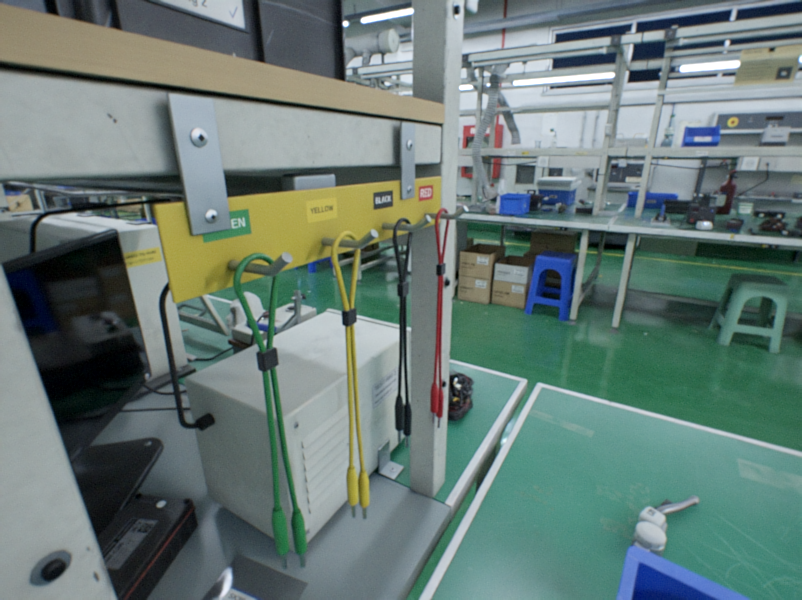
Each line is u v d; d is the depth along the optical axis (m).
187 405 0.799
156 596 0.454
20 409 0.158
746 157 2.719
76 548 0.185
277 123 0.242
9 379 0.154
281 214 0.248
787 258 5.150
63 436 0.545
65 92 0.155
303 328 0.645
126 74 0.169
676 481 0.613
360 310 3.498
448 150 0.435
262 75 0.224
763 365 2.595
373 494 0.590
